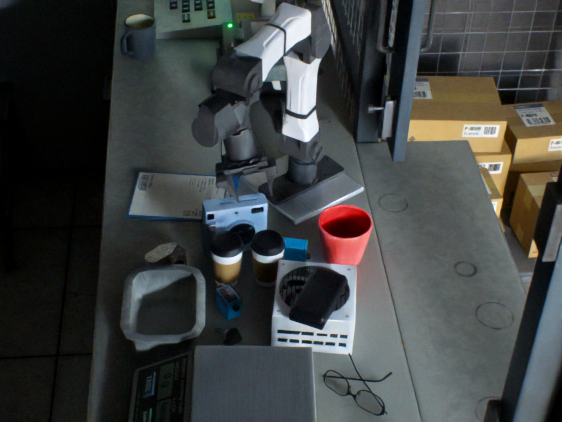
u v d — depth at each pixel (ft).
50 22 11.310
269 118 8.179
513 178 11.061
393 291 6.703
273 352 5.827
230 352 5.817
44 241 11.638
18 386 10.015
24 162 12.293
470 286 6.763
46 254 11.473
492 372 6.194
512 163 11.077
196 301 6.204
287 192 7.351
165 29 9.062
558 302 3.815
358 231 6.919
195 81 8.558
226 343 6.251
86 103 12.005
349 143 7.953
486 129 10.606
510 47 12.008
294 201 7.327
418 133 10.623
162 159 7.719
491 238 7.141
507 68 12.189
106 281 6.691
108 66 11.717
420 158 7.832
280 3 6.443
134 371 6.110
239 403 5.538
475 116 10.604
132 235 7.046
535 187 10.575
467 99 10.844
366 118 7.843
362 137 7.954
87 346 10.438
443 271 6.866
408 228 7.195
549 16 11.791
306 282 6.225
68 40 11.467
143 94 8.383
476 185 7.596
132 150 7.793
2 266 11.303
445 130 10.605
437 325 6.480
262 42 6.108
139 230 7.088
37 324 10.652
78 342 10.476
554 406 4.204
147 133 7.969
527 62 12.160
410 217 7.289
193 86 8.499
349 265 6.465
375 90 7.689
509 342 6.388
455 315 6.553
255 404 5.536
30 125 12.135
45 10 11.215
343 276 6.261
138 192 7.386
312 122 7.055
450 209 7.372
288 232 7.122
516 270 6.902
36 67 11.650
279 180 7.455
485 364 6.242
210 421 5.439
